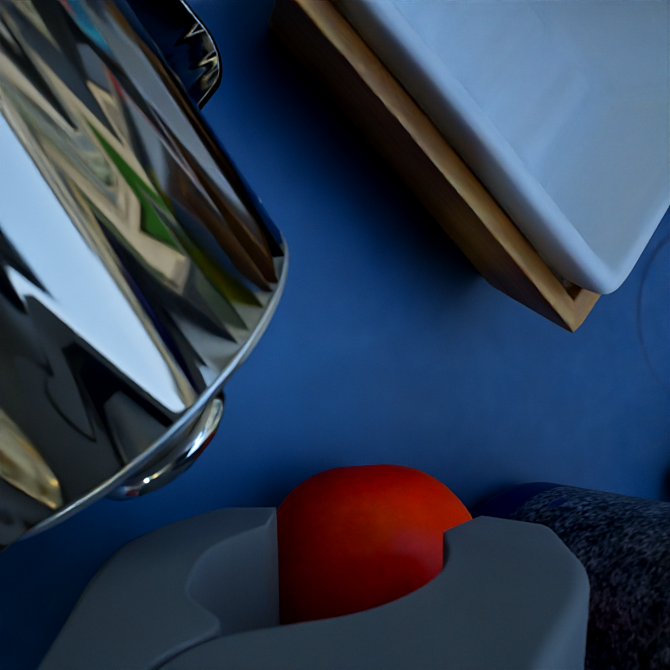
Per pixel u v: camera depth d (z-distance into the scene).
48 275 0.146
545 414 0.328
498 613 0.155
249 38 0.267
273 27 0.261
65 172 0.145
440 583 0.166
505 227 0.268
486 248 0.281
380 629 0.151
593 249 0.278
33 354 0.148
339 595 0.235
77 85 0.147
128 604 0.159
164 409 0.160
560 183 0.296
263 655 0.143
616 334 0.346
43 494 0.159
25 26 0.141
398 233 0.294
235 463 0.267
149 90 0.161
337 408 0.284
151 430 0.160
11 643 0.235
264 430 0.272
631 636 0.237
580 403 0.337
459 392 0.308
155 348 0.157
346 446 0.286
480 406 0.313
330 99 0.277
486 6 0.282
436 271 0.302
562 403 0.332
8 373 0.148
